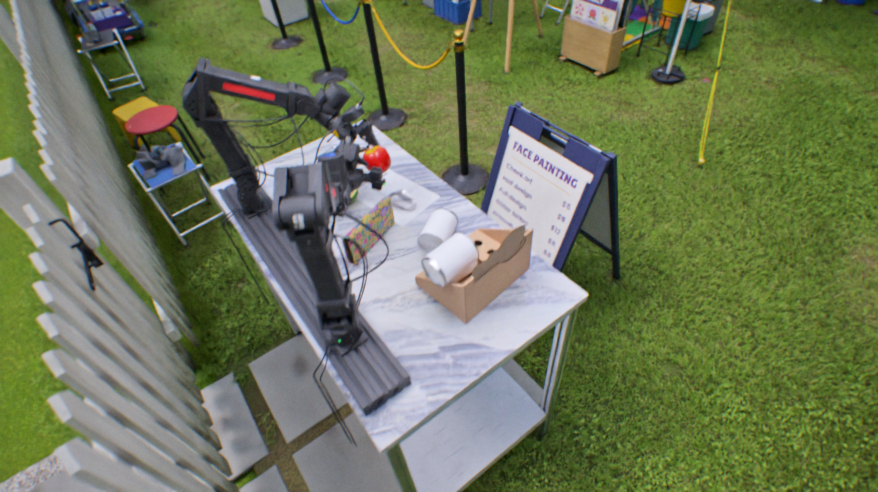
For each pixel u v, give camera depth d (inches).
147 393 53.09
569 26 144.14
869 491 62.22
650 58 148.84
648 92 135.07
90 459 34.04
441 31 175.71
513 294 46.28
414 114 136.64
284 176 32.37
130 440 42.12
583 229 86.50
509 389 67.26
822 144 112.30
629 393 74.61
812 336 78.22
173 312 79.10
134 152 134.28
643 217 101.08
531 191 72.79
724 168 109.92
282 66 164.83
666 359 77.75
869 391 71.52
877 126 115.81
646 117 126.48
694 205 102.06
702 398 73.15
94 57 183.41
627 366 77.57
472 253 41.83
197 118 45.83
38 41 105.12
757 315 82.40
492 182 78.93
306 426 74.92
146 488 39.86
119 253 66.47
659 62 146.64
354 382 39.69
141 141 128.58
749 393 72.44
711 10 142.52
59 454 31.83
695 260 91.80
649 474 65.56
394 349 43.08
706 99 129.17
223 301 94.31
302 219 31.40
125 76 163.59
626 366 77.22
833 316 81.01
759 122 120.31
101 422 38.80
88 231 60.29
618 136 120.71
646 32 158.14
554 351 53.41
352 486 68.20
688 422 70.87
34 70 81.94
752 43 149.27
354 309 39.33
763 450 67.35
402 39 172.82
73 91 113.86
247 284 96.92
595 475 66.24
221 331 88.51
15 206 53.57
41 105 71.46
